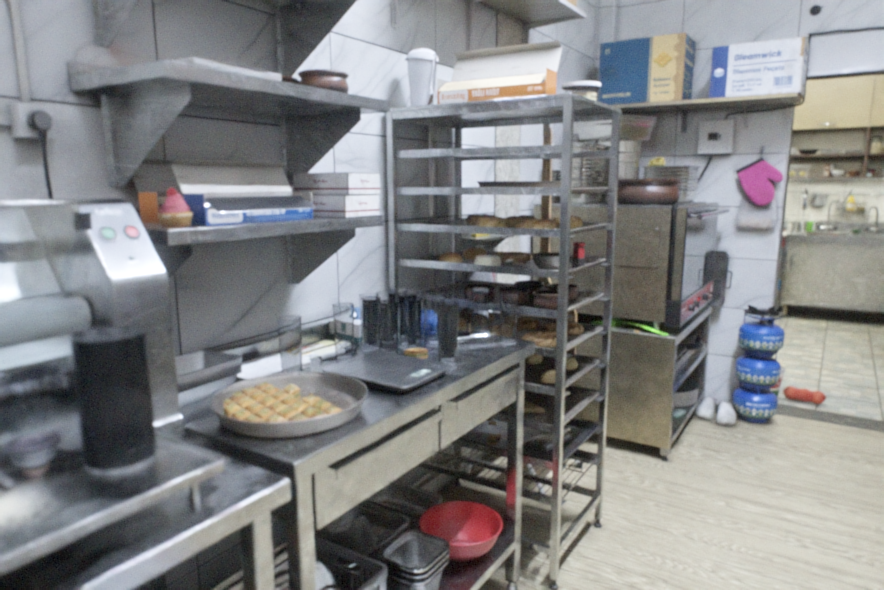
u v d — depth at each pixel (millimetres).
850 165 6384
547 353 1996
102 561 828
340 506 1257
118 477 898
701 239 3603
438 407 1557
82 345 877
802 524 2487
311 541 1189
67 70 1297
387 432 1323
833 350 5089
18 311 1005
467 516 2069
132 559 832
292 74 1756
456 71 2188
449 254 2255
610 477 2891
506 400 1874
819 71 3305
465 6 2567
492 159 2407
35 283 1115
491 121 2451
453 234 2655
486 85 2013
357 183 1652
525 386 2058
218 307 1672
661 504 2646
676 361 3211
